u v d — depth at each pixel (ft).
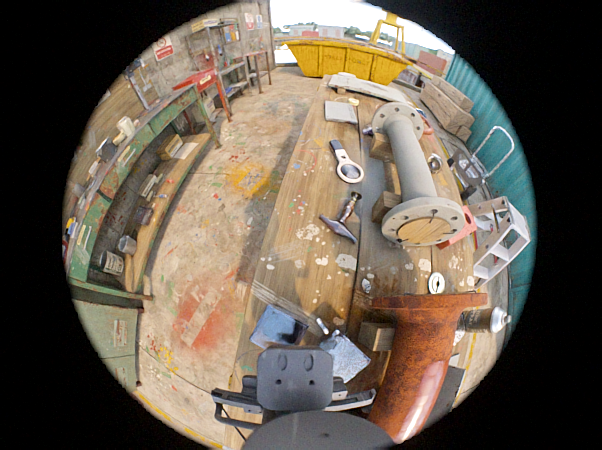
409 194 0.969
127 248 2.777
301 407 0.200
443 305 0.422
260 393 0.215
